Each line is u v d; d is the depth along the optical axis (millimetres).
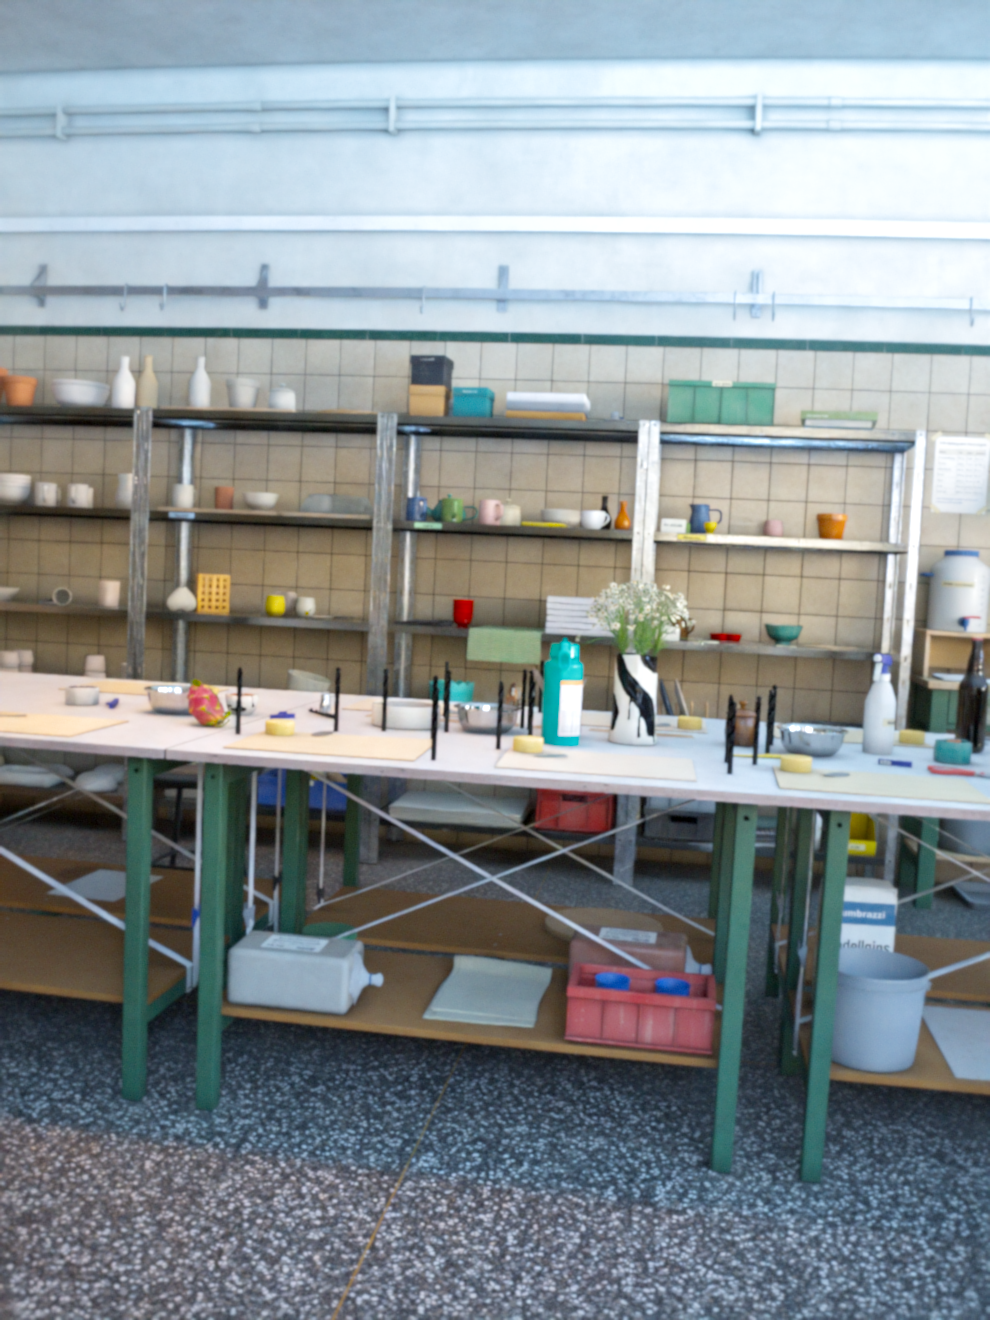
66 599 5083
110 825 5228
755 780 2418
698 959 3067
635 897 4483
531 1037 2488
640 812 5069
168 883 3531
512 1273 2000
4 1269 1922
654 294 4770
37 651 5435
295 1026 3049
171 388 5261
